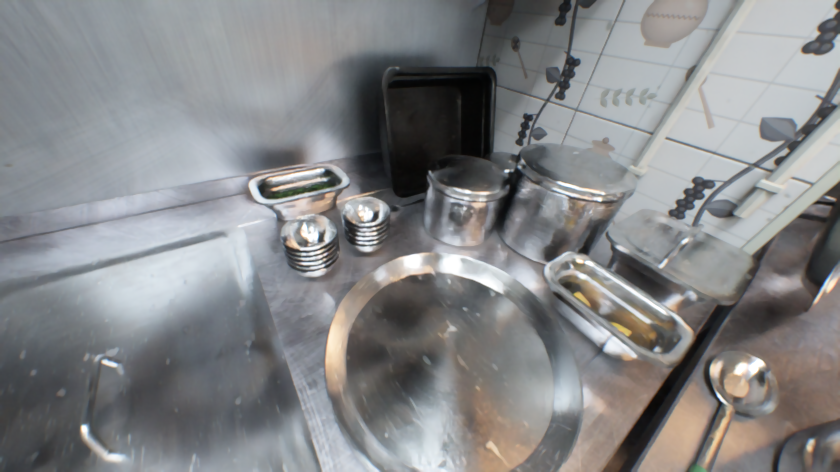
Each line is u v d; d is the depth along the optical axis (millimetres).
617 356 365
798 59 377
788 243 662
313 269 394
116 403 288
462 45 704
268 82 519
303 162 643
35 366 308
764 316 473
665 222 478
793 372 395
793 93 388
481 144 762
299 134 603
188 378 313
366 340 346
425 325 370
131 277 411
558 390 316
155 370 316
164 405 291
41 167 419
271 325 367
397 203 625
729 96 436
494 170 510
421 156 748
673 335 348
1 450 253
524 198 474
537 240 484
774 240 671
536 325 382
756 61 405
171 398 296
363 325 362
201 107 485
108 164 459
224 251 468
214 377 316
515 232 512
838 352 429
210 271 432
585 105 606
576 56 592
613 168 465
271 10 465
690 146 490
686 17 448
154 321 361
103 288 392
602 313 422
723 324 454
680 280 361
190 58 443
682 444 312
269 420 289
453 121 771
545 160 465
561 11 590
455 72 613
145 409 286
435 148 766
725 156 459
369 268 464
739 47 414
